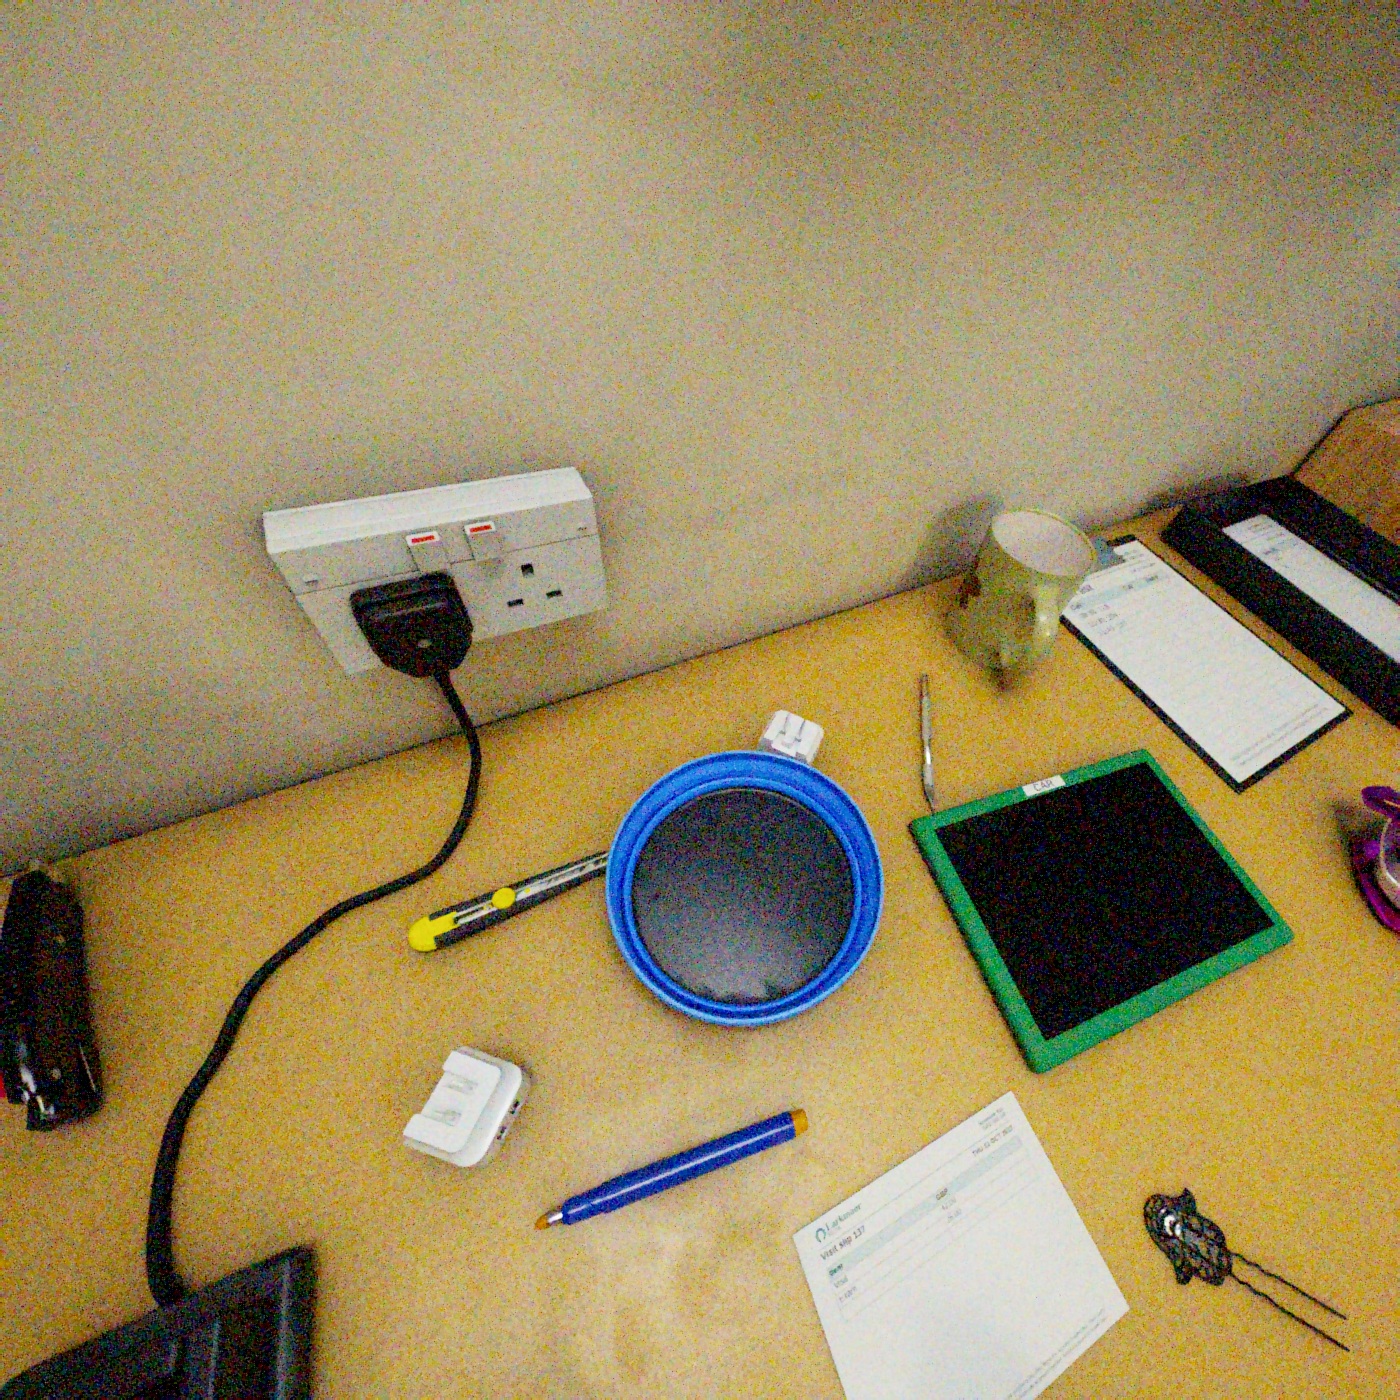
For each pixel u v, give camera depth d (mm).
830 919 411
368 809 406
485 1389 262
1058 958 412
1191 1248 332
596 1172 312
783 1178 323
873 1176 331
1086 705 586
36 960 299
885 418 451
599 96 242
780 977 382
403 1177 298
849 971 363
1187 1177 356
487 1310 276
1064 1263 321
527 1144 314
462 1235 289
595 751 463
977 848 454
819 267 340
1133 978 412
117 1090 300
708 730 492
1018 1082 372
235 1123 300
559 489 332
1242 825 527
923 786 495
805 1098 347
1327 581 801
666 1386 271
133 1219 274
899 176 327
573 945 376
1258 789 557
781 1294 296
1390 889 495
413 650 319
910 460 500
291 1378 243
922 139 319
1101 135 373
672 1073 344
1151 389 616
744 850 428
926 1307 301
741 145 279
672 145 265
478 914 367
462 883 387
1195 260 505
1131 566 744
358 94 209
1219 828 521
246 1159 293
